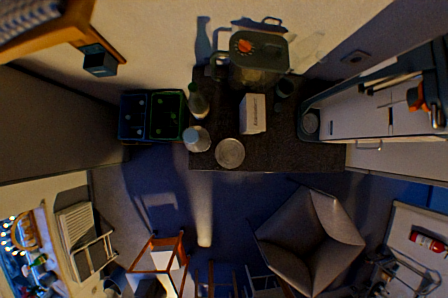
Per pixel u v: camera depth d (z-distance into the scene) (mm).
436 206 1540
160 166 1474
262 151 593
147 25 331
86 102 800
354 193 1594
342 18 252
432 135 176
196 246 1553
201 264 1574
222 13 303
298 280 863
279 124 588
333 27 288
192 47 450
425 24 169
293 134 593
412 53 147
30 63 363
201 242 1551
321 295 1714
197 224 1533
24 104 411
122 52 440
